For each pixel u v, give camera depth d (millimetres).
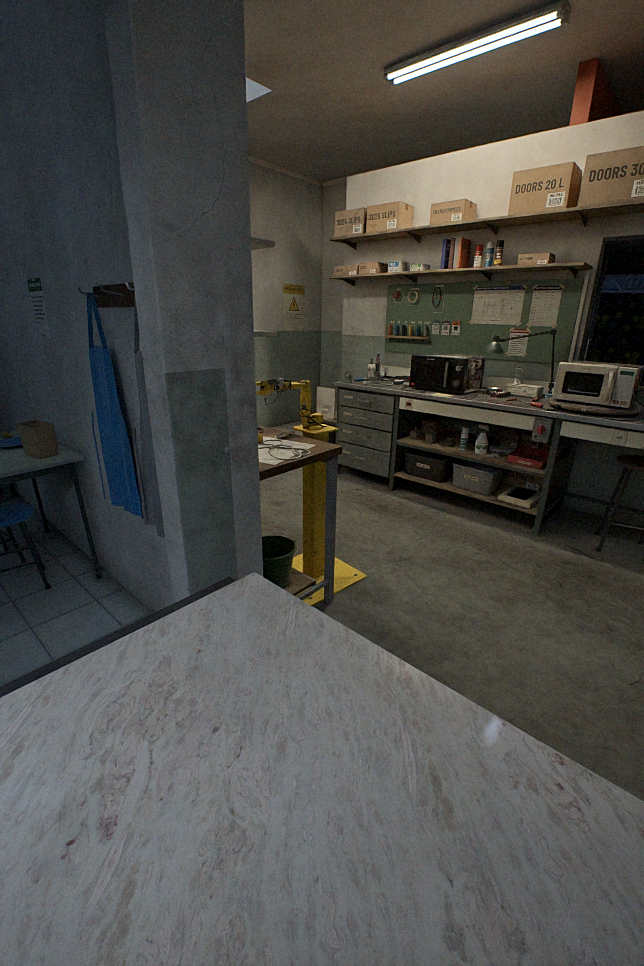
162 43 952
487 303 3598
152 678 718
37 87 1646
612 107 3304
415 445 3613
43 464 2122
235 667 746
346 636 825
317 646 798
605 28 2529
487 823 514
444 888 452
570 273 3166
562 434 2824
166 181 1040
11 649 1954
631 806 532
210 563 1455
